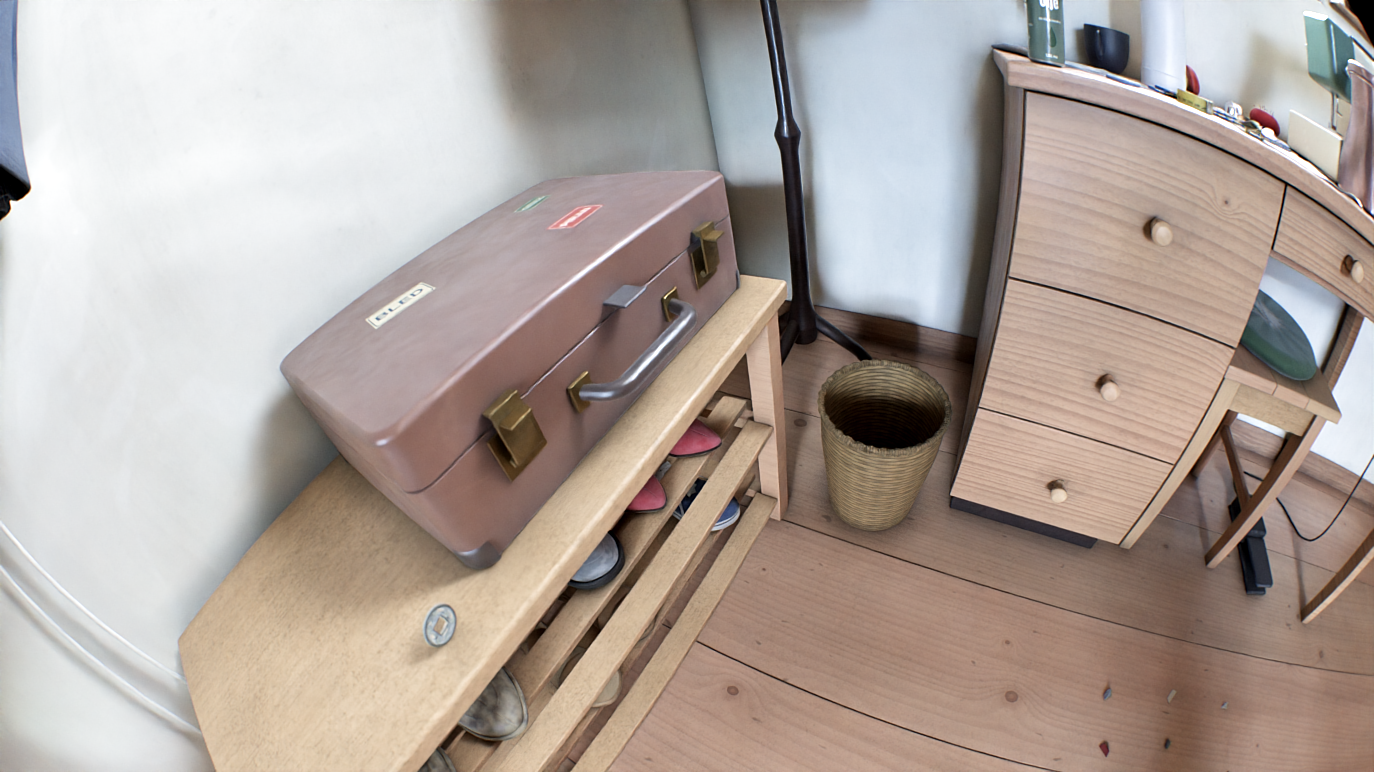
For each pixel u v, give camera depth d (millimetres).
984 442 629
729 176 1136
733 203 1185
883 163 904
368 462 334
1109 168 312
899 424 844
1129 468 487
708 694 676
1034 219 403
